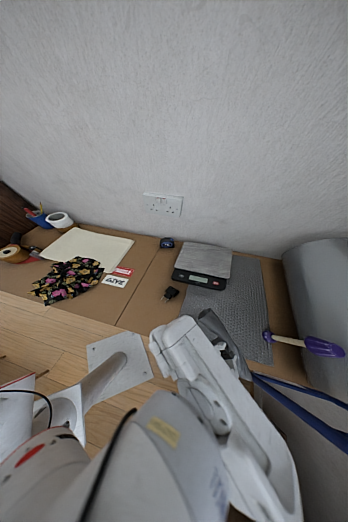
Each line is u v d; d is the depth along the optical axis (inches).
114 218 24.70
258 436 4.83
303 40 6.36
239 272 20.25
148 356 35.18
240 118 9.19
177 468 2.88
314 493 16.91
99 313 16.50
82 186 19.14
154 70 8.25
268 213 15.49
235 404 5.32
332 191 11.81
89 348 35.94
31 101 11.34
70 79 9.54
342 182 11.03
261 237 19.45
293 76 7.27
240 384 6.21
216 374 5.96
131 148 12.76
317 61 6.73
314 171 10.83
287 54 6.76
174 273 18.79
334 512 15.02
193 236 23.58
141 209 20.48
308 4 5.68
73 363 34.30
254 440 4.73
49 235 25.66
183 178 14.20
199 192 15.25
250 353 13.93
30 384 12.85
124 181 16.49
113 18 7.05
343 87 7.20
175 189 15.69
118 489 2.55
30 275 19.99
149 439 3.29
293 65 6.99
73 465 3.53
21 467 3.88
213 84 8.18
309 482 17.66
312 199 12.85
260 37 6.55
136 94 9.39
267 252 22.40
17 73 9.95
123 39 7.55
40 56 8.90
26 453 4.39
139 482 2.64
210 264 19.01
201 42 7.05
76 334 38.44
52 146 14.63
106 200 20.62
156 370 33.39
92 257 22.12
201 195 15.55
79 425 14.51
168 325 7.49
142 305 17.11
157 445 3.18
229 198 14.99
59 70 9.27
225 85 8.10
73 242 23.89
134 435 3.42
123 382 31.69
